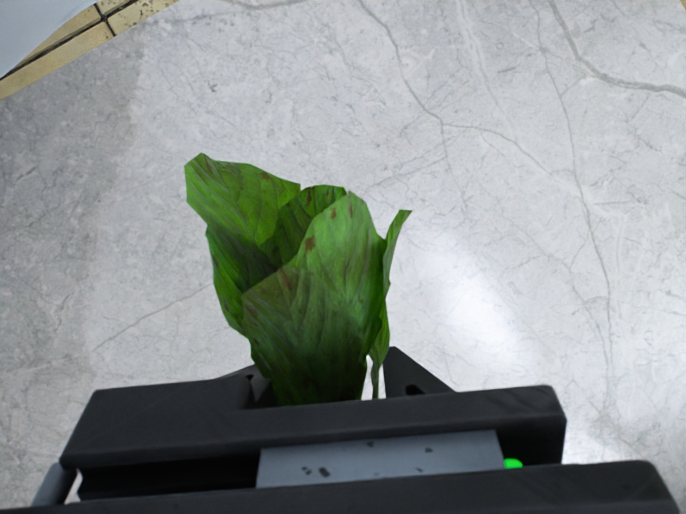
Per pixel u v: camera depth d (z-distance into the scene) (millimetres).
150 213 382
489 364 392
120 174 381
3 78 1141
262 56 382
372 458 94
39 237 380
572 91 389
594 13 388
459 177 388
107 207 381
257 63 382
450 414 97
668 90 391
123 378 384
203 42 380
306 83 383
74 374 383
